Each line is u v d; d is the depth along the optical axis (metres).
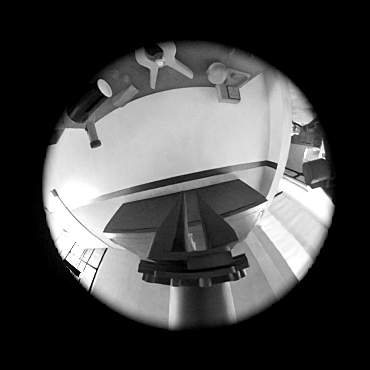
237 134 0.358
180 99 0.253
